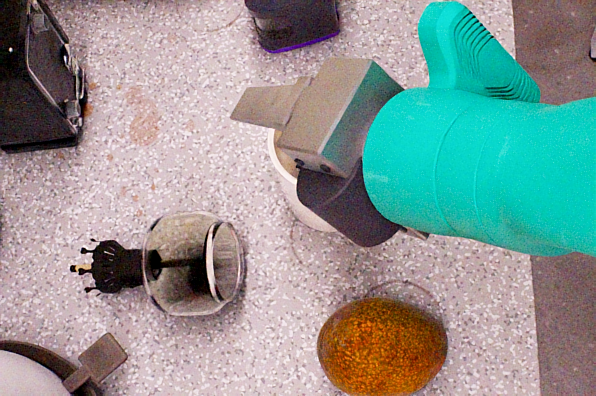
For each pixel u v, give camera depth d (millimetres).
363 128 472
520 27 1779
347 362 590
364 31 761
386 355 586
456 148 409
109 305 696
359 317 597
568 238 342
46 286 706
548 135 367
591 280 1583
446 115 426
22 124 697
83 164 742
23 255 718
